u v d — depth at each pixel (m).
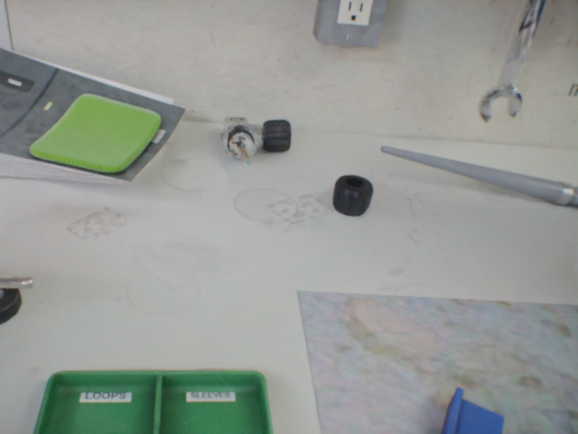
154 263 0.441
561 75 0.674
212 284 0.425
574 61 0.664
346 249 0.482
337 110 0.693
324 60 0.657
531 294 0.450
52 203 0.503
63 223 0.477
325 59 0.656
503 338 0.400
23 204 0.497
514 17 0.633
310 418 0.327
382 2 0.583
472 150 0.694
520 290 0.453
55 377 0.316
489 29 0.640
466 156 0.676
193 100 0.681
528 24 0.575
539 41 0.650
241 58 0.653
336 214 0.531
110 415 0.312
